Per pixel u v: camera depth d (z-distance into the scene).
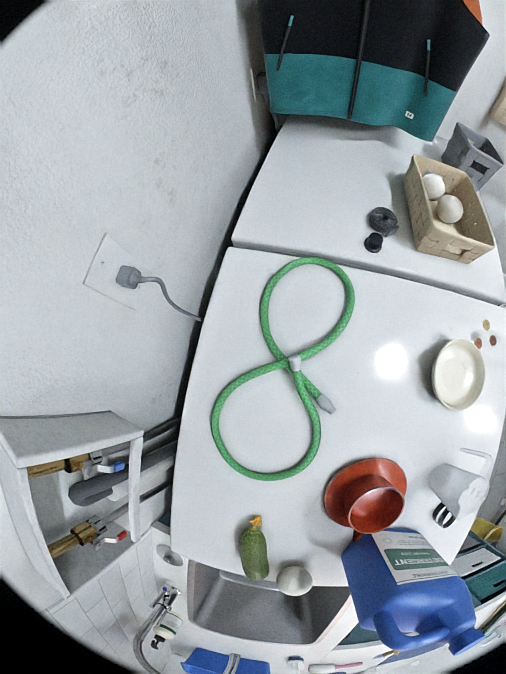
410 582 0.105
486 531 0.656
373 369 0.347
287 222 0.429
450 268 0.398
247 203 0.447
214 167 0.423
